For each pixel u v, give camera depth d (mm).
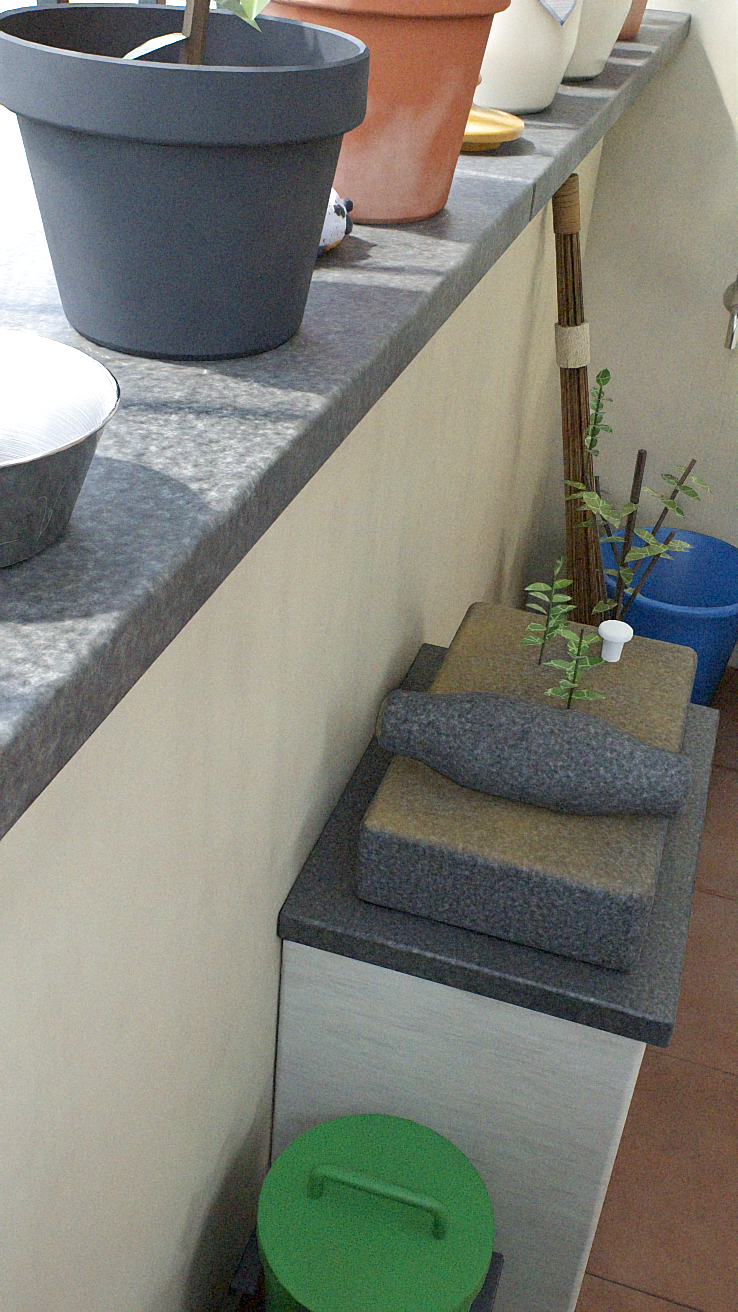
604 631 1208
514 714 1007
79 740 377
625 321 2009
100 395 429
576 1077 1044
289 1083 1156
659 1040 984
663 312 1986
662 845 1020
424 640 1404
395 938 1022
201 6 533
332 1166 1001
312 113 511
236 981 964
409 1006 1061
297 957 1071
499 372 1483
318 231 573
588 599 1761
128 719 649
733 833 1873
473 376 1335
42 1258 705
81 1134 719
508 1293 1213
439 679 1181
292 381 558
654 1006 984
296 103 504
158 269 537
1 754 334
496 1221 1166
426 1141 1071
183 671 709
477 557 1634
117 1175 797
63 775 590
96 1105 731
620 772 986
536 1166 1113
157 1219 904
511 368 1559
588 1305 1262
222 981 927
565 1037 1026
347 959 1055
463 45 731
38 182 545
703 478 2099
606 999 986
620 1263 1301
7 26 550
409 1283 967
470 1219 1015
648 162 1886
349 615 1048
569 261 1545
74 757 597
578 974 1005
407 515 1177
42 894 597
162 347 561
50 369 450
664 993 996
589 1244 1147
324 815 1124
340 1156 1051
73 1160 716
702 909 1735
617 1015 984
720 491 2101
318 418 534
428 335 690
